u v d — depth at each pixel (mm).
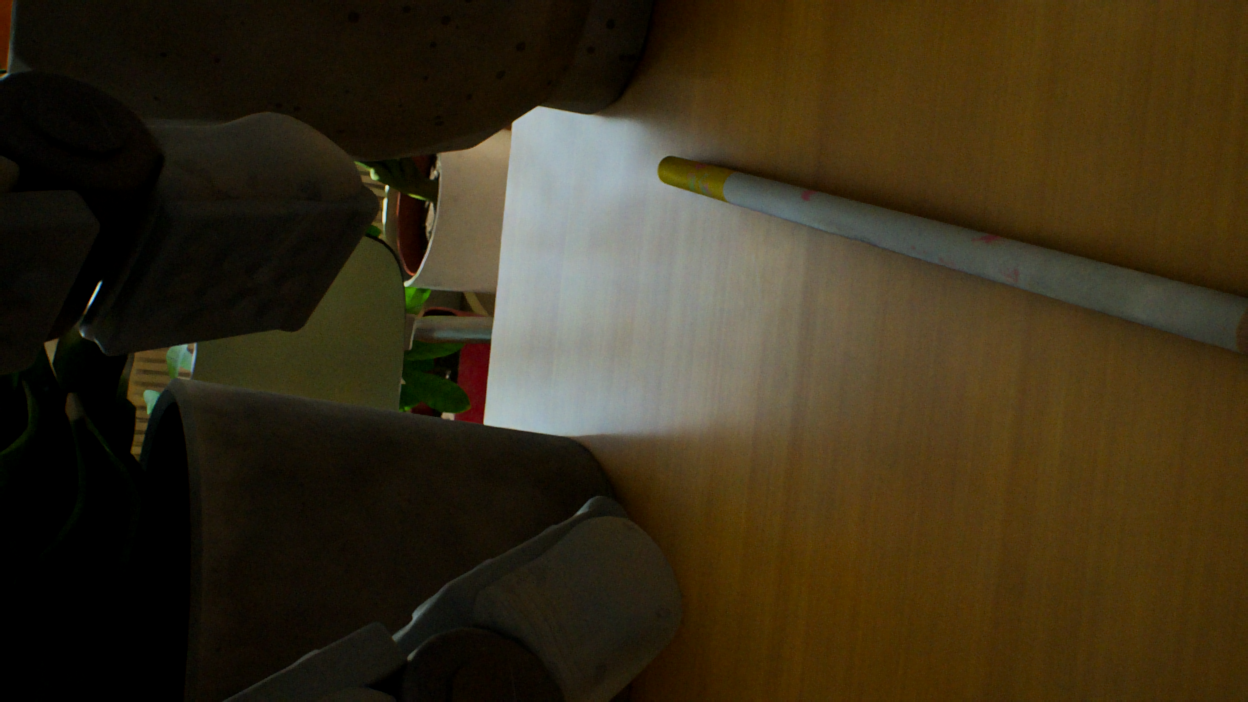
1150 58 205
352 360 791
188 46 288
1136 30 208
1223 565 186
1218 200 191
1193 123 196
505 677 78
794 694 277
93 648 281
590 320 384
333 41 298
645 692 336
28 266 84
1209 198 193
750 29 315
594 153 390
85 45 284
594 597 89
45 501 303
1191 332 186
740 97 317
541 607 85
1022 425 223
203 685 274
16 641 274
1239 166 188
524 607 84
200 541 281
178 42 287
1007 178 231
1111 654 202
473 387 1610
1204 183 194
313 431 321
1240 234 187
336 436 323
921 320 249
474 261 1512
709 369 320
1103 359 208
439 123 337
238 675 279
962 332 239
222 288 101
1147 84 205
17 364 93
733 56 321
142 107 305
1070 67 220
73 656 274
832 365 274
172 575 316
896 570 250
